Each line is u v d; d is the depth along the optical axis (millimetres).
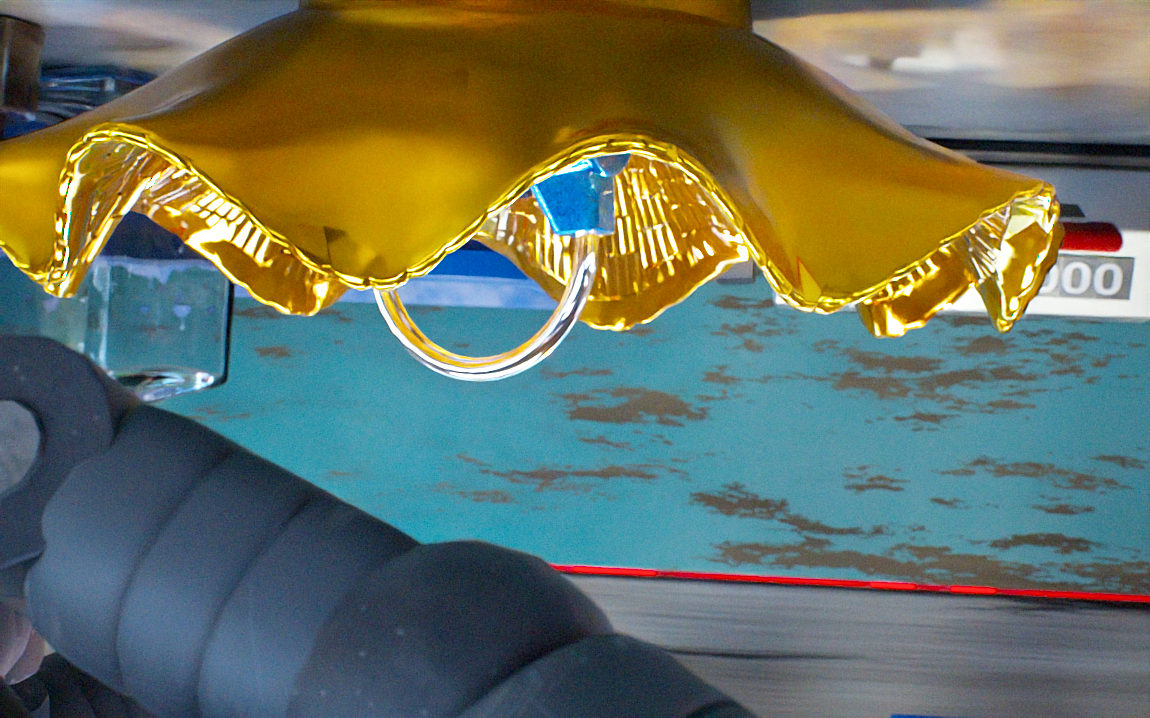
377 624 145
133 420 159
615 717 137
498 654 143
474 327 930
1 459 159
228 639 149
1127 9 478
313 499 154
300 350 937
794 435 915
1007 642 905
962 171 425
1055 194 428
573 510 924
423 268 390
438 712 142
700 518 919
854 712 911
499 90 408
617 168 481
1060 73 573
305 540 151
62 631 157
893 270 412
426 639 144
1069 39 520
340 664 145
